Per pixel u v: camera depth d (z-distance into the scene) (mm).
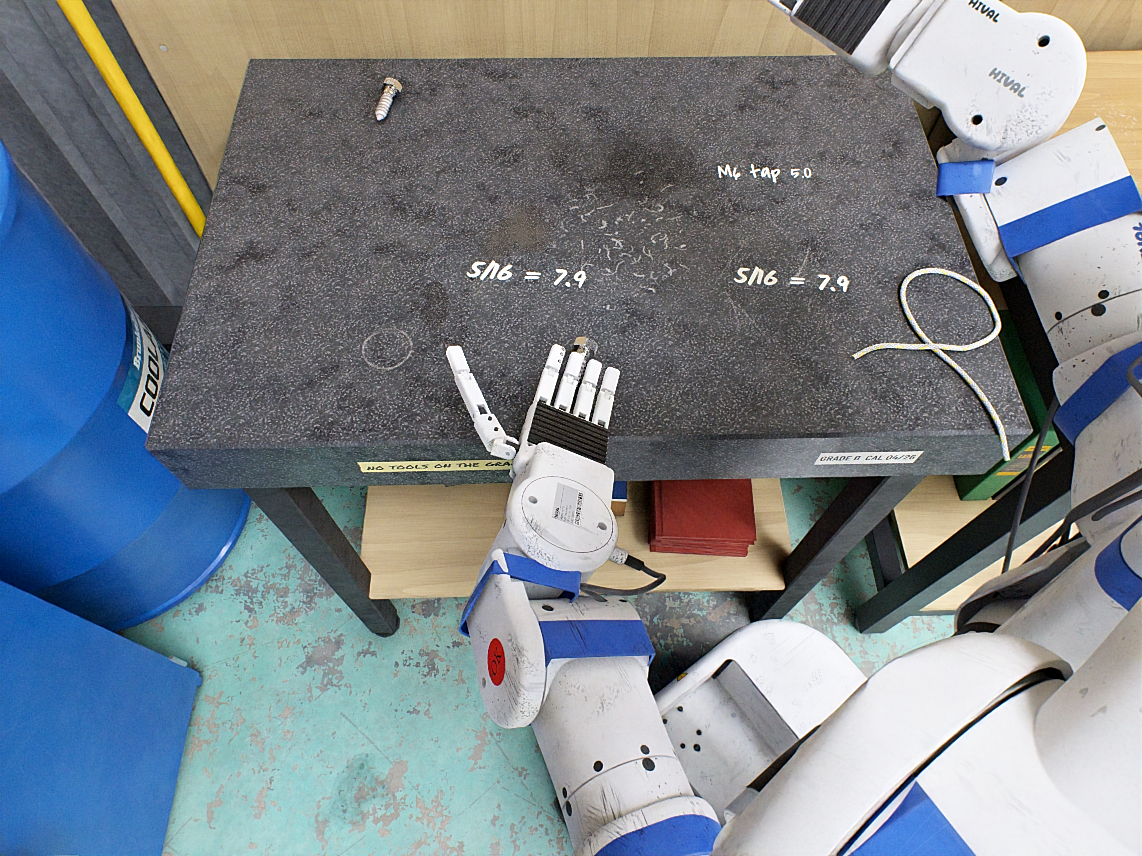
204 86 1143
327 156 959
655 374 807
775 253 890
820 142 981
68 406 1122
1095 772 112
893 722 122
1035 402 1292
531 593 527
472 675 1544
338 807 1427
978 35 500
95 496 1247
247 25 1061
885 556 1485
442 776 1454
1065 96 483
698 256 886
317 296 852
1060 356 516
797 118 1002
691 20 1070
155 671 1318
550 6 1047
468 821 1418
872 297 859
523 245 890
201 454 773
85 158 1462
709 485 1367
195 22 1056
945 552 1221
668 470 836
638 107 1010
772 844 119
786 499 1739
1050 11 1075
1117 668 119
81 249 1200
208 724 1495
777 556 1393
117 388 1216
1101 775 112
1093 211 498
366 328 831
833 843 114
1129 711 114
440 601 1617
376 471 818
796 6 592
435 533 1407
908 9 554
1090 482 478
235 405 783
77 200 1554
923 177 952
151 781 1301
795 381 804
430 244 891
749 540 1322
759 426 777
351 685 1532
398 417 778
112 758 1189
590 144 975
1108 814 109
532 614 480
